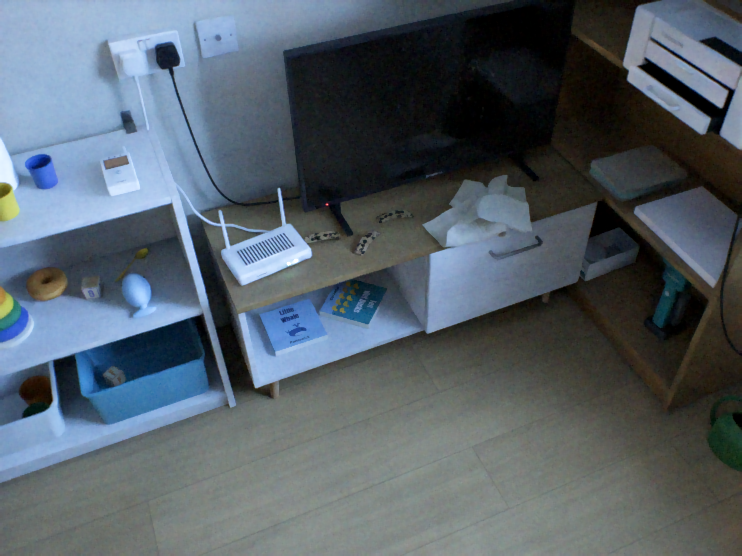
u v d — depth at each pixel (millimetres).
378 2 1716
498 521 1722
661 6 1550
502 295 2008
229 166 1850
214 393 1939
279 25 1655
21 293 1748
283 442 1893
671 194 1898
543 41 1729
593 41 1760
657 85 1514
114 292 1743
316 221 1839
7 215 1405
